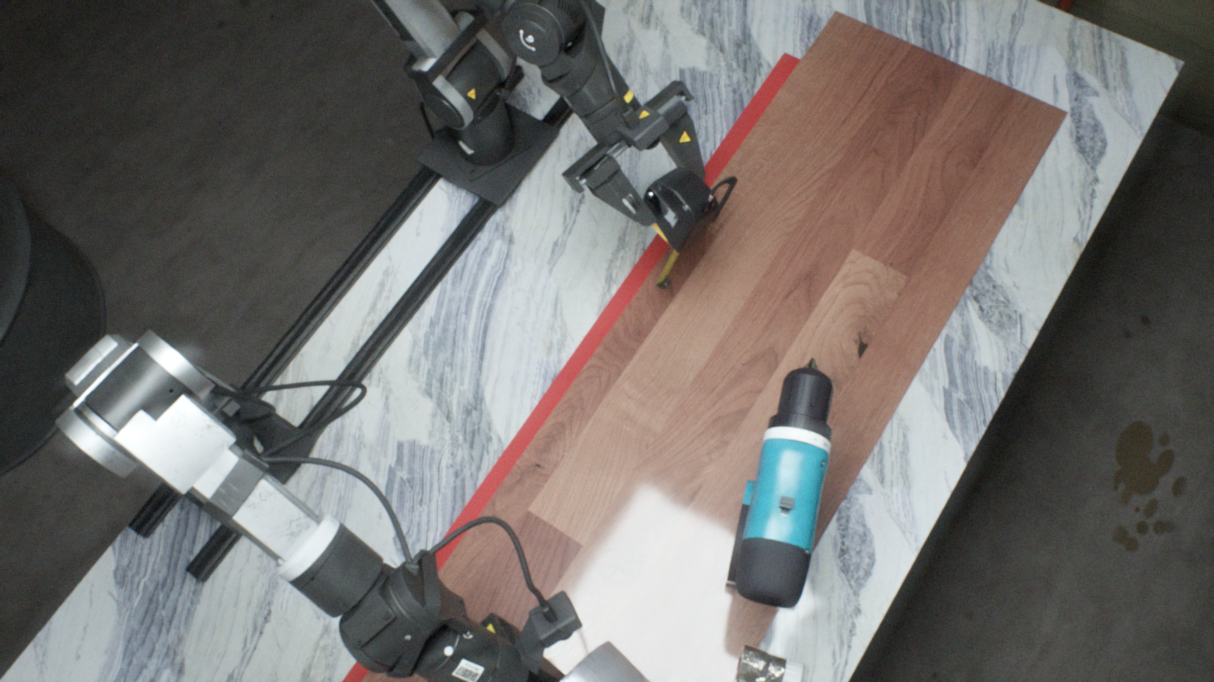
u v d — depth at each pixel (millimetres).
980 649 1697
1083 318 1919
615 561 1071
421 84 1118
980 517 1785
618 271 1212
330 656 1057
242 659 1062
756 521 845
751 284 1188
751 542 842
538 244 1235
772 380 1139
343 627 768
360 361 1171
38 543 1894
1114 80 1268
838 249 1198
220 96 2284
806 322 1164
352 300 1223
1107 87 1264
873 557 1056
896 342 1146
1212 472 1785
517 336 1188
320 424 826
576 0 945
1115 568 1733
